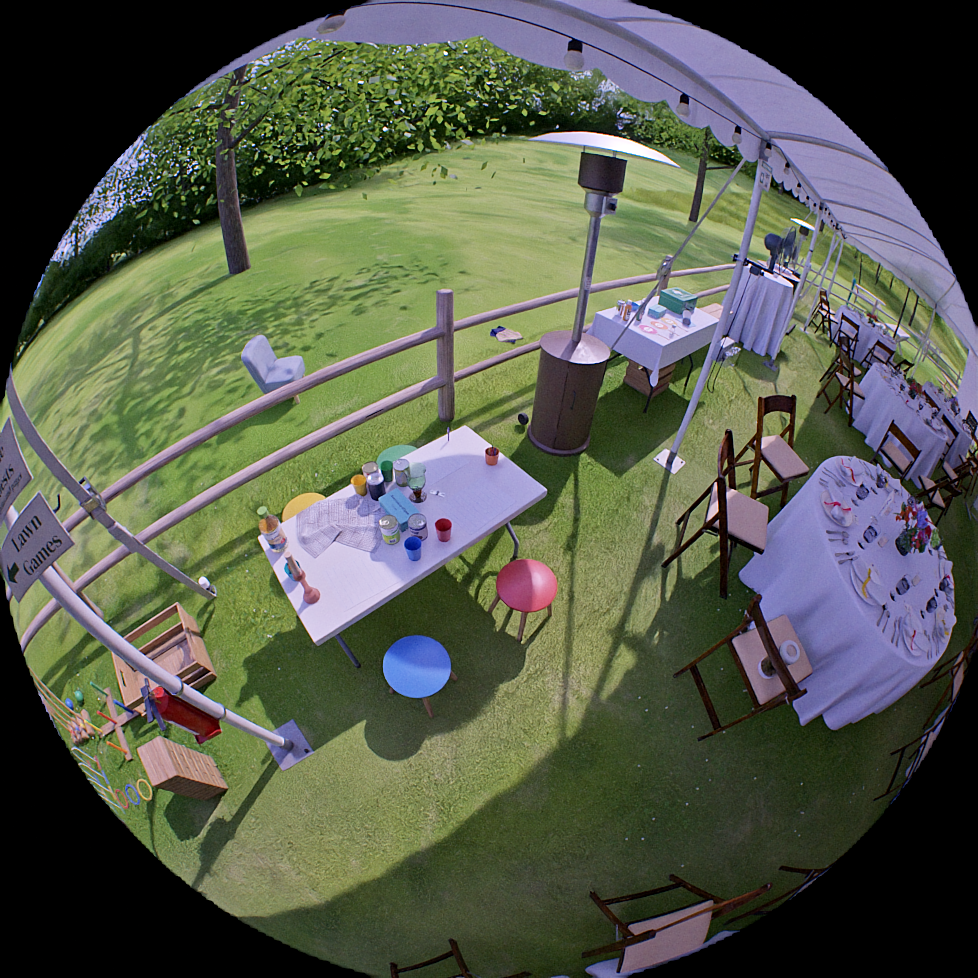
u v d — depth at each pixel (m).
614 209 1.779
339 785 1.405
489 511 1.849
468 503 1.873
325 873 1.070
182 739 1.358
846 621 1.335
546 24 0.433
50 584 0.398
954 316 3.555
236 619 1.888
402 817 1.341
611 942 0.846
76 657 1.399
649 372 3.418
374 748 1.556
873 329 5.142
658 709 1.739
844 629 1.340
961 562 2.274
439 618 2.051
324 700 1.683
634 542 2.448
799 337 5.575
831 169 1.394
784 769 1.417
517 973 0.703
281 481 2.594
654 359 2.837
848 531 1.579
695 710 1.723
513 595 1.832
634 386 3.622
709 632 2.031
